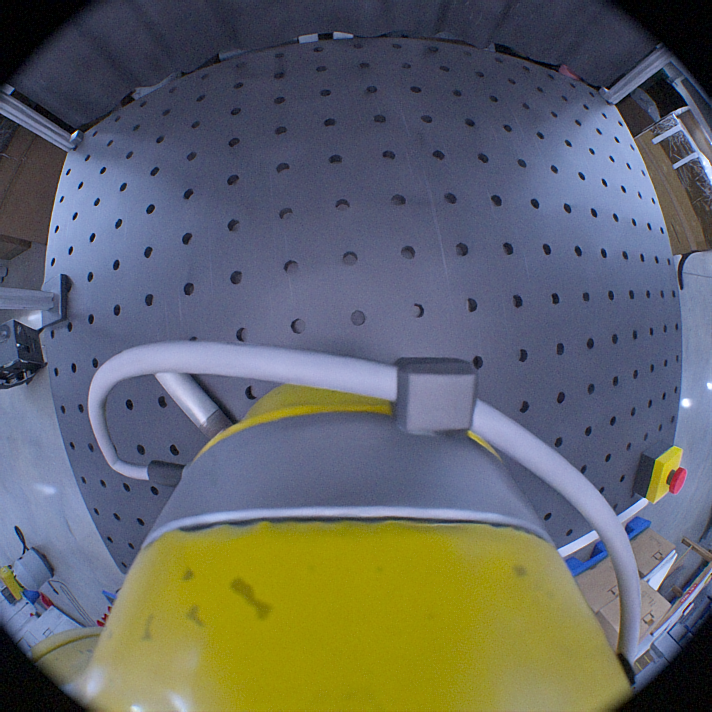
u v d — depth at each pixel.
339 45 0.219
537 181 0.236
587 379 0.253
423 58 0.221
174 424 0.253
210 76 0.220
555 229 0.240
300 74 0.224
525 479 0.260
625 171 0.230
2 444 0.996
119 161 0.229
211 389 0.251
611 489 0.266
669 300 0.245
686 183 0.301
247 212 0.239
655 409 0.258
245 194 0.237
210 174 0.234
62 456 0.991
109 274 0.241
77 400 0.252
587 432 0.264
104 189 0.231
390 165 0.236
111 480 0.260
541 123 0.228
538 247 0.242
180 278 0.243
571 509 0.266
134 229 0.237
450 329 0.248
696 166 0.227
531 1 0.100
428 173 0.236
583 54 0.162
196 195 0.236
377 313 0.247
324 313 0.246
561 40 0.150
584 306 0.247
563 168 0.233
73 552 1.056
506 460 0.258
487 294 0.246
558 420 0.256
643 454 0.257
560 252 0.242
